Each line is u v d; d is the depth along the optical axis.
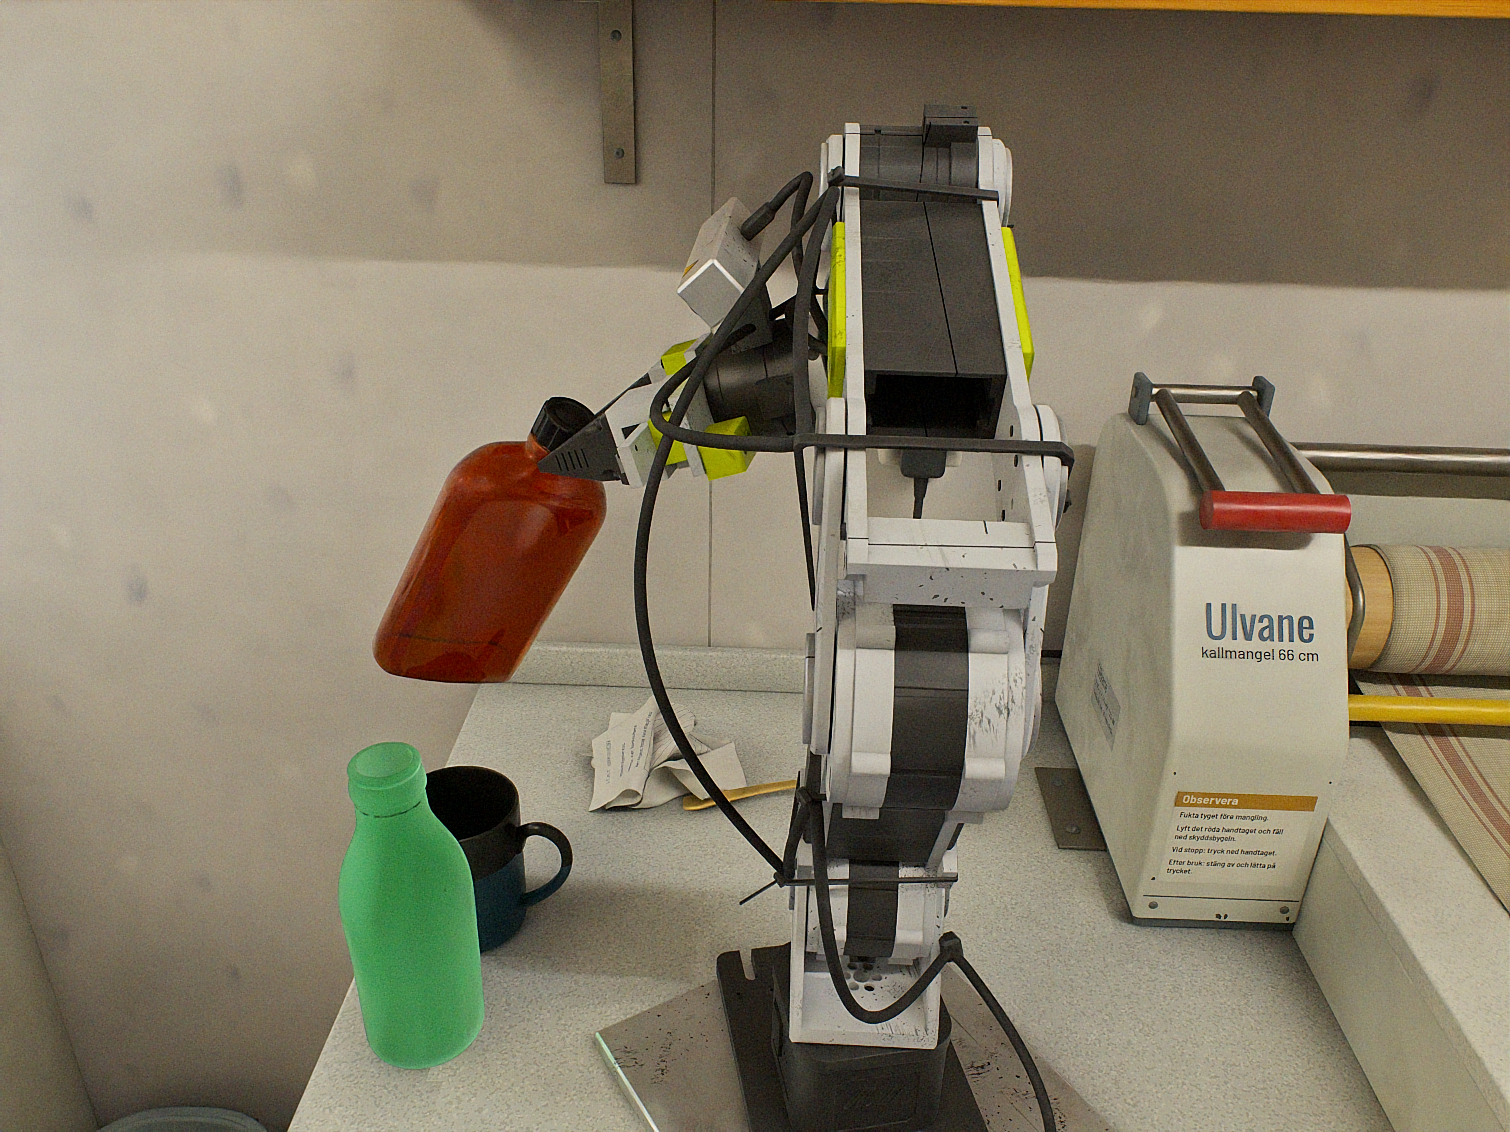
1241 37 0.842
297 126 0.889
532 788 0.952
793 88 0.867
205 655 1.103
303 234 0.925
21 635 1.099
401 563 1.053
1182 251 0.911
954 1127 0.652
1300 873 0.795
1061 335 0.943
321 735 1.140
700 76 0.865
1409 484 0.936
